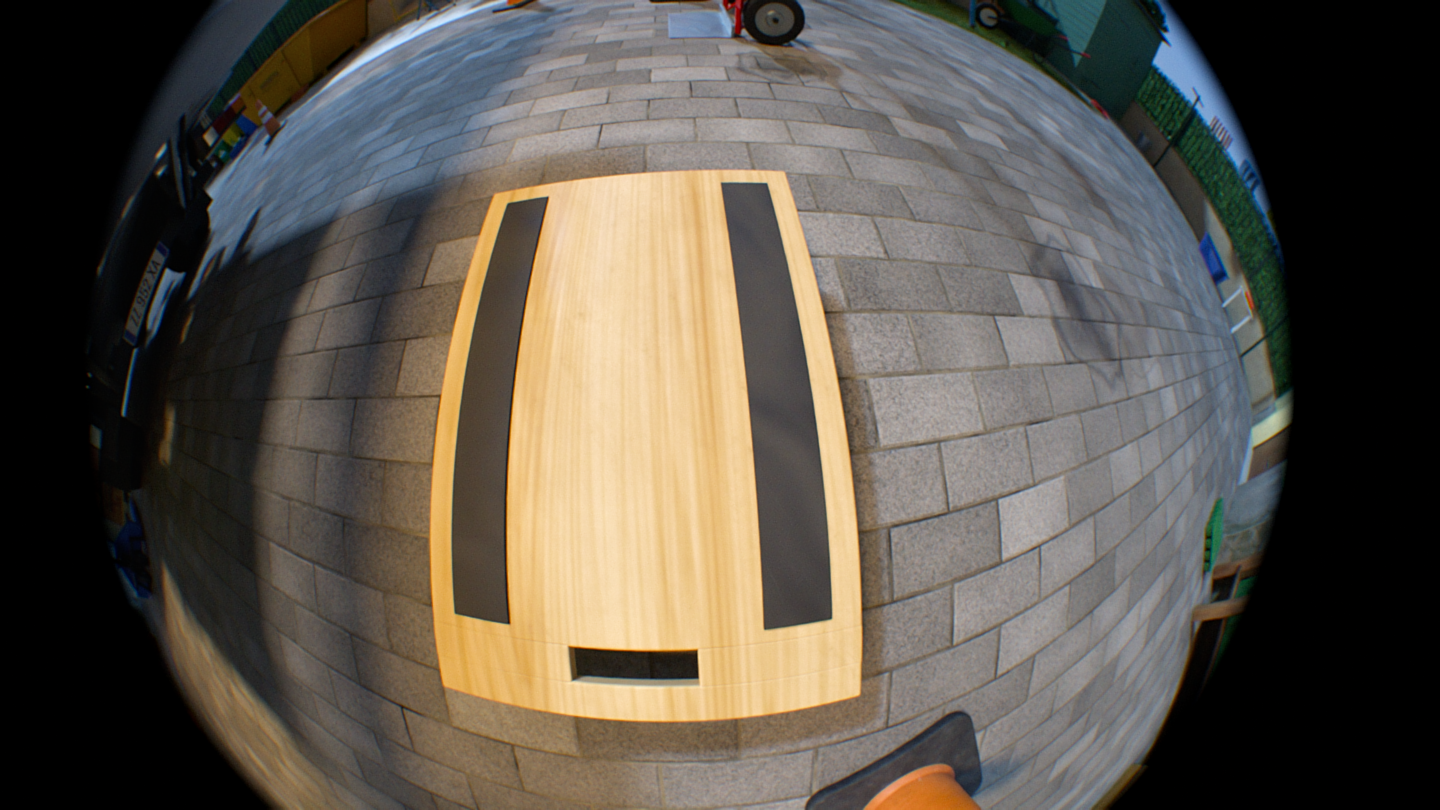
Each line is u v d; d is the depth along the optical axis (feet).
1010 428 1.443
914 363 1.575
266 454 1.377
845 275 1.749
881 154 2.153
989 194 2.084
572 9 3.731
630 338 1.168
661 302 1.214
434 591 0.867
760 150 2.109
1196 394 1.400
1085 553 1.137
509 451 1.039
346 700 0.869
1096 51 3.920
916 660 1.085
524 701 0.753
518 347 1.158
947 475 1.381
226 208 3.175
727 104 2.334
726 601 0.888
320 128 3.248
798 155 2.099
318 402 1.519
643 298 1.220
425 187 2.116
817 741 0.974
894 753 0.873
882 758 0.880
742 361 1.137
